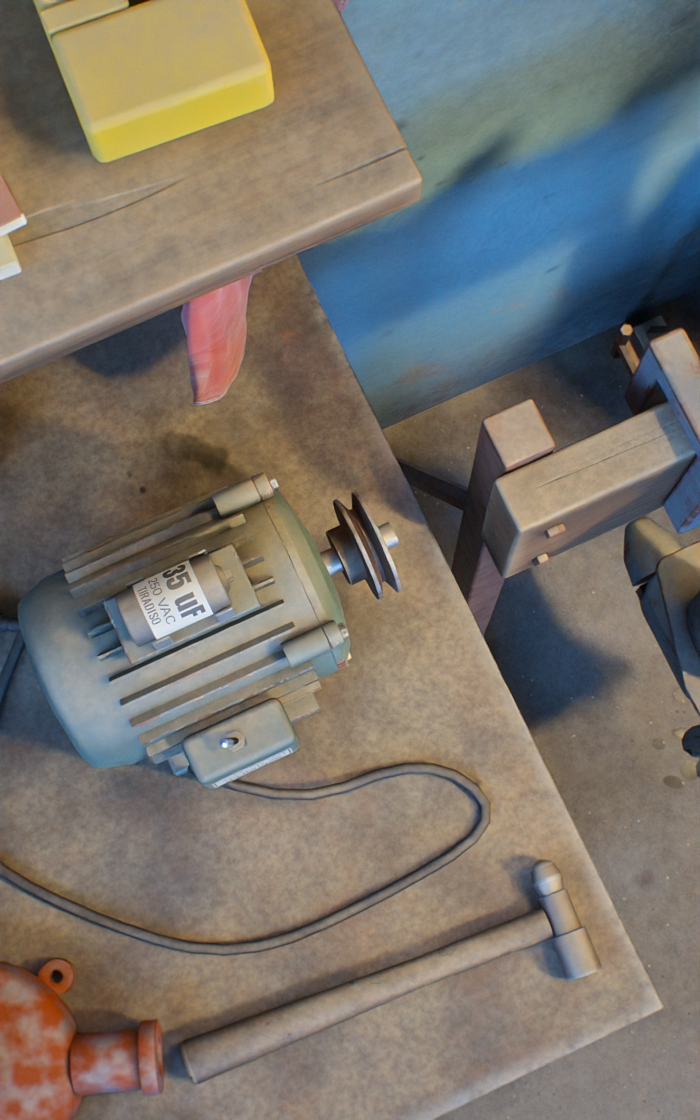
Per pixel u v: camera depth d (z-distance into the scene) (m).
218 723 1.282
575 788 2.248
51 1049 1.315
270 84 0.834
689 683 1.810
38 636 1.263
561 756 2.256
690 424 1.287
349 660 1.414
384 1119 1.349
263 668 1.267
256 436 1.449
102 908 1.379
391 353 2.030
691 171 1.891
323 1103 1.351
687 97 1.678
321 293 1.738
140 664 1.252
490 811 1.388
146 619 1.203
